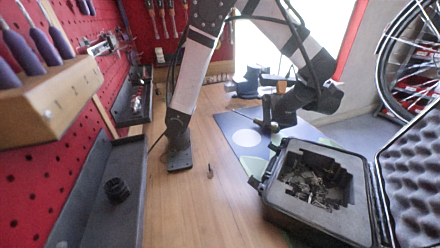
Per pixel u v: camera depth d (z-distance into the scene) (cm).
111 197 21.8
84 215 20.5
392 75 212.2
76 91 17.8
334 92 38.4
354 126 210.2
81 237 19.2
